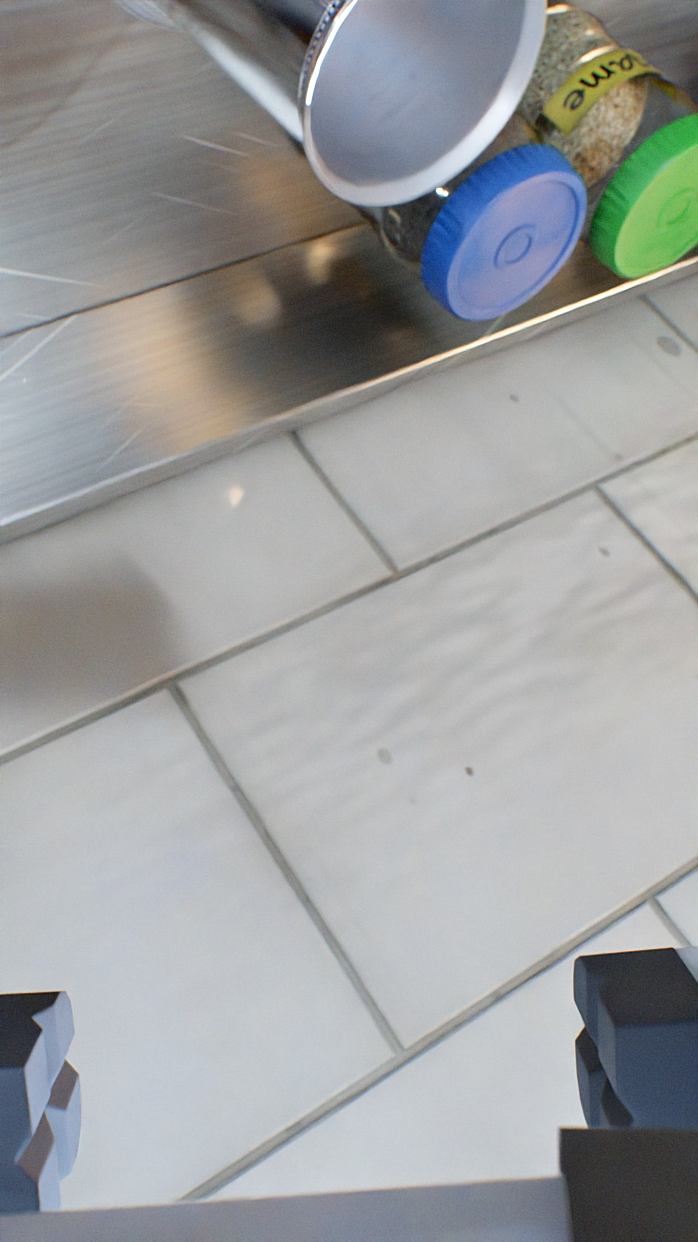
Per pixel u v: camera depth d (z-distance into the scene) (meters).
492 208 0.416
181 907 0.364
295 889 0.373
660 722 0.424
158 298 0.496
